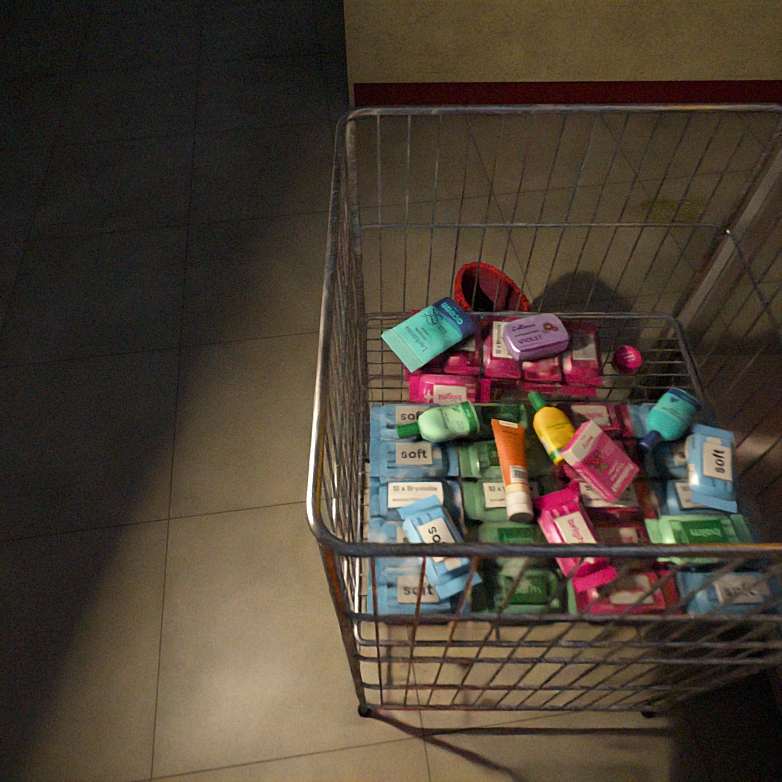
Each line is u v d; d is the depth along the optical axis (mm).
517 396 1400
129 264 1657
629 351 859
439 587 631
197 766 998
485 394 816
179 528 1229
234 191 1828
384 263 1649
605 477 683
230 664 1085
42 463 1316
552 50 1885
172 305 1571
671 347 1262
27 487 1284
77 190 1839
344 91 2130
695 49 1880
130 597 1153
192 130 2008
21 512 1253
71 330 1527
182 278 1625
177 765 999
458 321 818
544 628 1113
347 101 2094
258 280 1618
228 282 1615
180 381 1435
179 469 1304
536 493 704
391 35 1852
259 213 1770
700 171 1858
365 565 1183
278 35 2359
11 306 1575
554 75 1949
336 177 600
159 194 1824
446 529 654
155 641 1108
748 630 1108
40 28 2411
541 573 657
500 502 698
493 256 1659
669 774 985
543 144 1943
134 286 1610
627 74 1945
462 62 1917
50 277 1633
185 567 1184
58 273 1641
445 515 669
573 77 1954
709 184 1822
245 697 1055
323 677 1071
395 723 1030
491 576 656
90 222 1756
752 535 687
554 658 663
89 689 1064
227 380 1435
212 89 2147
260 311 1556
